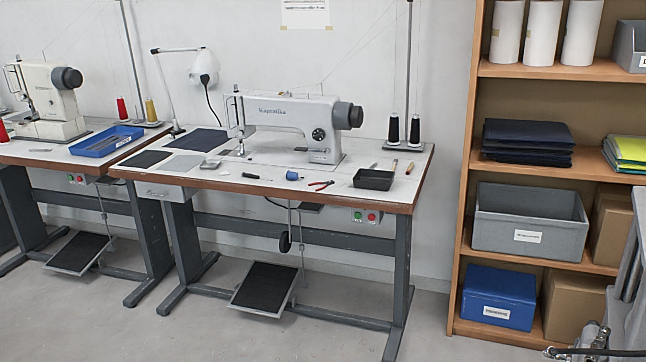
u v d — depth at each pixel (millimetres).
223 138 2162
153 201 2364
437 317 2162
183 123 2413
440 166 2065
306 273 2501
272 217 2476
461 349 1984
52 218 3038
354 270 2430
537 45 1556
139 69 2365
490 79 1837
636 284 1487
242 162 1912
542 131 1705
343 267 2445
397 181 1693
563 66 1570
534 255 1784
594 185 1874
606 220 1659
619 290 1469
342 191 1640
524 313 1927
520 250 1793
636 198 1334
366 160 1874
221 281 2468
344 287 2384
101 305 2331
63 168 2000
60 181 2888
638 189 1382
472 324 2014
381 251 2085
